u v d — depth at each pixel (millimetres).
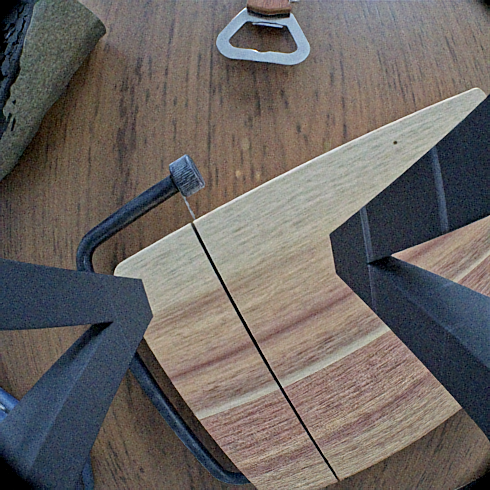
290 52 125
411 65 124
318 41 124
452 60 122
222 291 109
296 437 112
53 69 95
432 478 137
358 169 106
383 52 124
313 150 127
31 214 130
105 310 52
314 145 127
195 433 135
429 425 112
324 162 106
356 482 136
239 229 108
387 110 125
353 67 124
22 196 130
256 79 126
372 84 125
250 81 126
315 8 123
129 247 130
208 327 110
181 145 128
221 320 110
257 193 107
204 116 127
